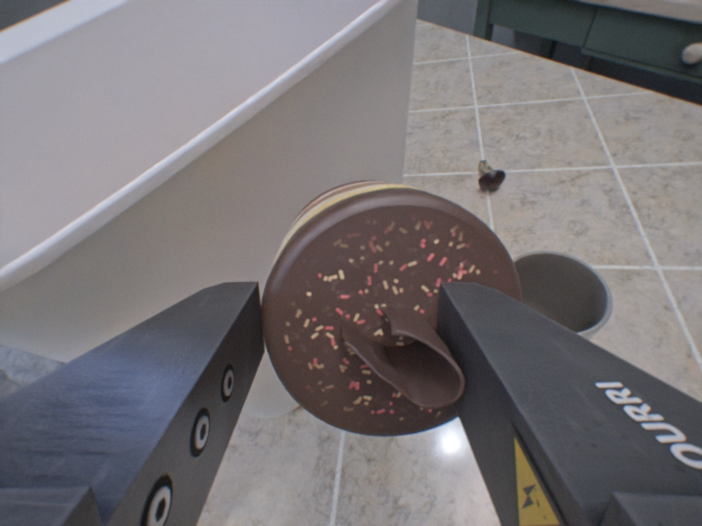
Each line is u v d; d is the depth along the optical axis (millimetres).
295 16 282
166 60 259
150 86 258
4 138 211
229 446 359
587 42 830
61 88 222
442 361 94
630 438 52
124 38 235
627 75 1231
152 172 103
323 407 115
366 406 117
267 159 151
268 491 331
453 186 511
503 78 640
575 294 320
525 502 55
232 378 82
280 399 308
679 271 386
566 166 497
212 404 71
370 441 340
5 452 50
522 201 475
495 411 66
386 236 102
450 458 322
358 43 161
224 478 343
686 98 1148
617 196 455
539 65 644
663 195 444
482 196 491
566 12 831
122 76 243
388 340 111
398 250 104
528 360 70
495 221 463
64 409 58
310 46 295
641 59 772
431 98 642
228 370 80
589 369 67
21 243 227
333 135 179
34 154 224
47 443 52
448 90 647
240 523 320
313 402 115
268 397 288
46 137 226
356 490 320
